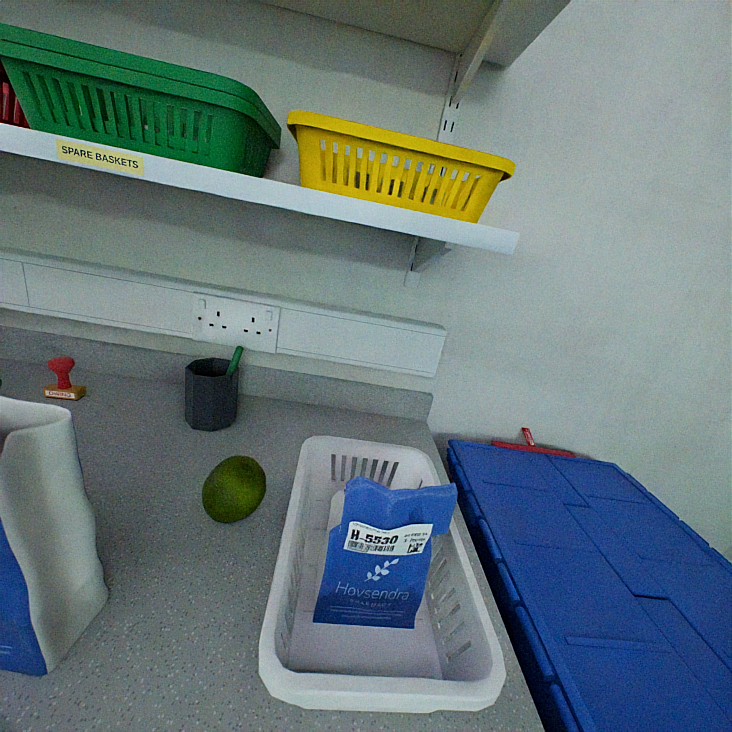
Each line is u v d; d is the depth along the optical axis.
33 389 0.543
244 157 0.395
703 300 0.640
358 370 0.667
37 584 0.214
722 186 0.569
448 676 0.272
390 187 0.552
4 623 0.214
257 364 0.655
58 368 0.508
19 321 0.610
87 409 0.521
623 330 0.656
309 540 0.378
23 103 0.343
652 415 0.729
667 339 0.666
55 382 0.572
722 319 0.655
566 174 0.554
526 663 0.352
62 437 0.214
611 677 0.319
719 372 0.697
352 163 0.368
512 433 0.733
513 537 0.459
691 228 0.592
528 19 0.387
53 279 0.543
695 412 0.730
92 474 0.408
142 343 0.632
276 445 0.526
